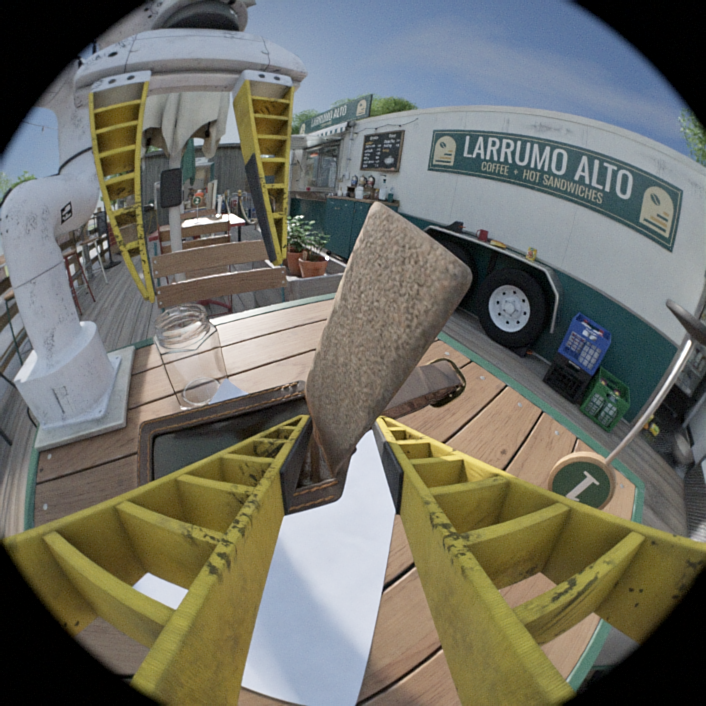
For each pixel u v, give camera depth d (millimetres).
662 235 743
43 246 94
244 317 429
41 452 114
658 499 635
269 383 304
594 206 1153
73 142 89
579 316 1501
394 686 59
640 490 169
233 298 2169
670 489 646
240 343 365
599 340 1197
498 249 1741
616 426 1244
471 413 300
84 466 139
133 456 177
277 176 112
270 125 101
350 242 3037
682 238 595
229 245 659
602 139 823
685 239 573
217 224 1147
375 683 61
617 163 824
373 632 100
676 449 822
